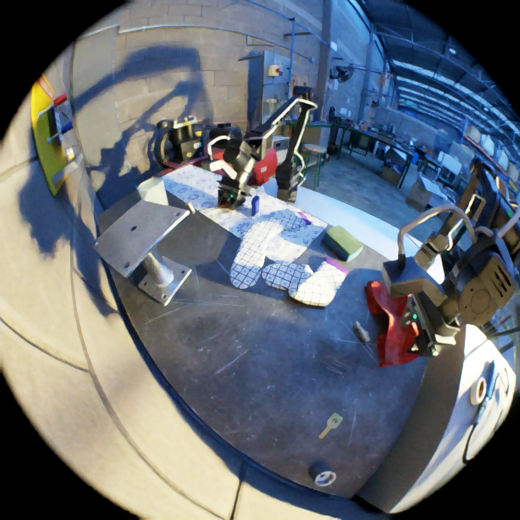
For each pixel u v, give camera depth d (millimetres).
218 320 308
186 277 367
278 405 214
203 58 967
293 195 817
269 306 333
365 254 435
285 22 958
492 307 61
